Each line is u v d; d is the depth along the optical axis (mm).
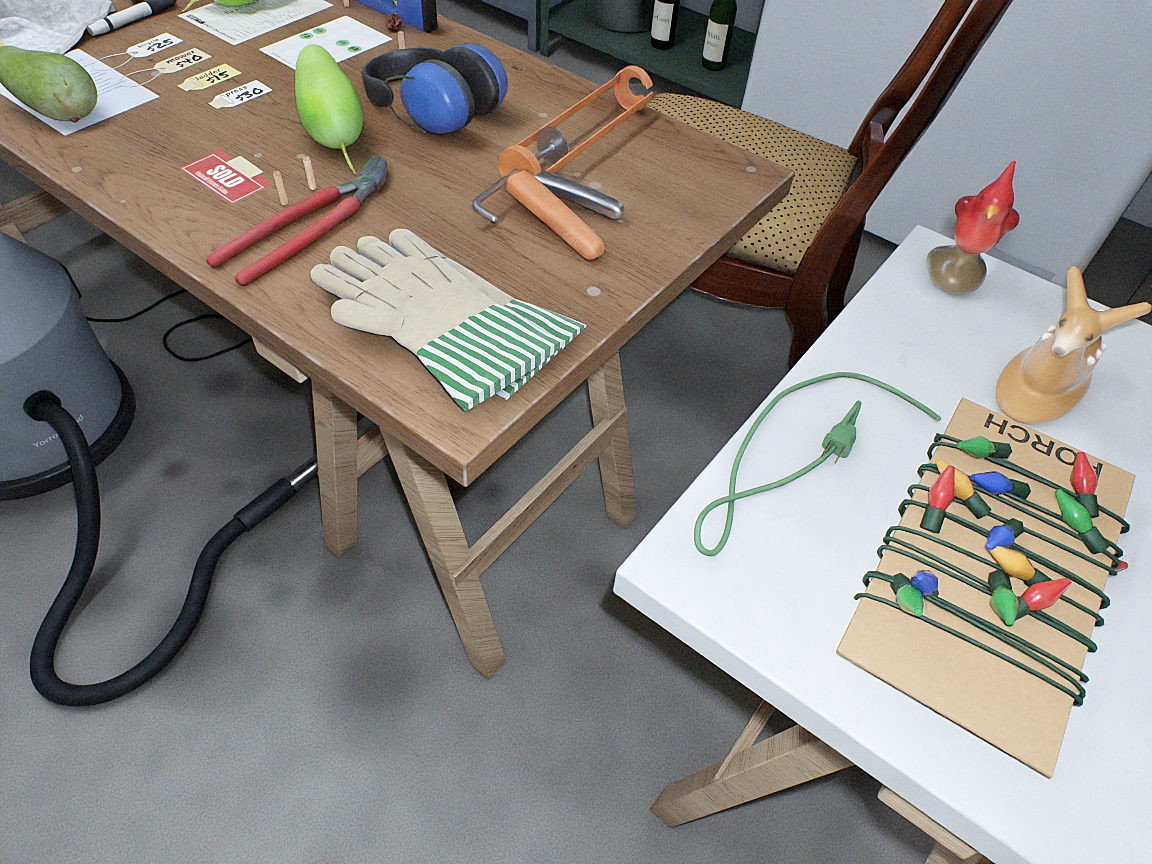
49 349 1325
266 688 1310
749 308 1961
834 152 1573
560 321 792
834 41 1879
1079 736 573
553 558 1491
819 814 1235
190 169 940
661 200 955
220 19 1175
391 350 775
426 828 1192
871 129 1521
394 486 1573
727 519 667
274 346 801
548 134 957
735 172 1001
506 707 1312
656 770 1262
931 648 581
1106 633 626
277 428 1647
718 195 968
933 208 1969
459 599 1190
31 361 1303
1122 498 677
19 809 1179
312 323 792
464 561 1165
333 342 777
